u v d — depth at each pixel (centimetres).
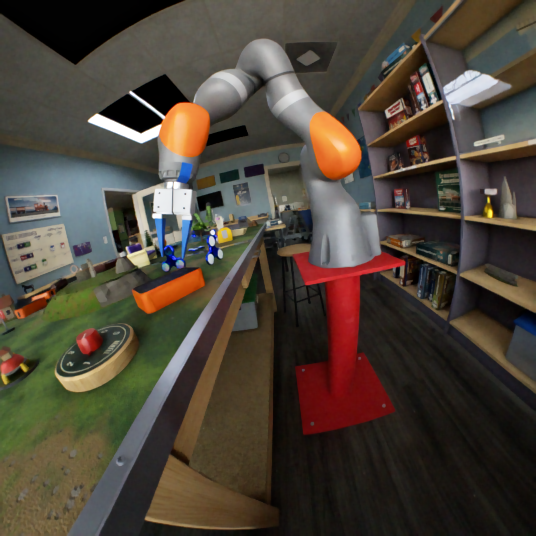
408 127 97.8
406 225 171.1
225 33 82.7
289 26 81.6
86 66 60.3
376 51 98.3
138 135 226.6
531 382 25.6
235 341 115.1
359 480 36.3
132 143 225.3
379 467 38.5
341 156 44.3
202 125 34.9
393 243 160.5
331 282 63.1
